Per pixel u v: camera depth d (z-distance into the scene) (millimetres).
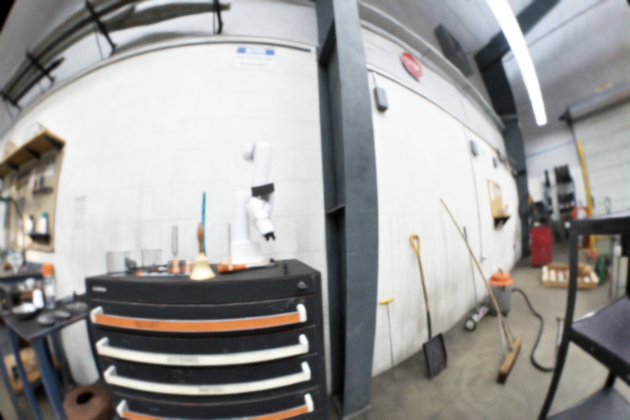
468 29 3038
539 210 3850
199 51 904
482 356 954
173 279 401
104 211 621
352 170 802
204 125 914
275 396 446
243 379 416
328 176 1125
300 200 1093
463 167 1882
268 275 514
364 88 831
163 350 334
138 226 726
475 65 3668
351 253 803
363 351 842
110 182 647
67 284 413
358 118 815
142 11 573
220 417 366
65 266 419
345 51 793
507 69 3674
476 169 2069
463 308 1668
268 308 471
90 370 400
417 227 1425
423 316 1390
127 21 546
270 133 1061
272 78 1092
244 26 1179
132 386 240
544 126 3348
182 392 308
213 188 919
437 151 1663
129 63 669
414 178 1465
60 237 407
